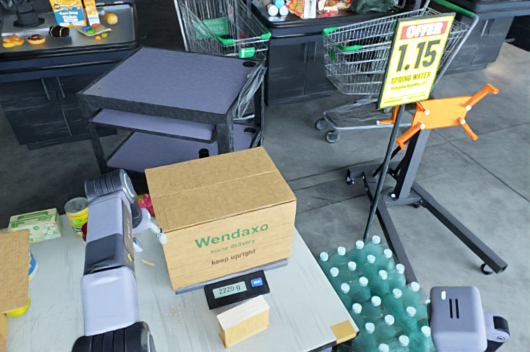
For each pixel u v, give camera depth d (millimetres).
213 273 1101
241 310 981
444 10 3997
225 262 1089
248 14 3143
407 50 1298
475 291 563
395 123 1503
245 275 1133
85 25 2859
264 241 1093
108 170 1866
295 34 3008
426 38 1296
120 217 534
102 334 417
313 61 3501
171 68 1837
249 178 1091
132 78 1749
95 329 419
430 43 1316
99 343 404
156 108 1565
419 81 1407
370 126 3136
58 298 1105
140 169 1863
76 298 1106
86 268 466
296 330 1043
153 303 1097
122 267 459
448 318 546
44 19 2883
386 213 2408
